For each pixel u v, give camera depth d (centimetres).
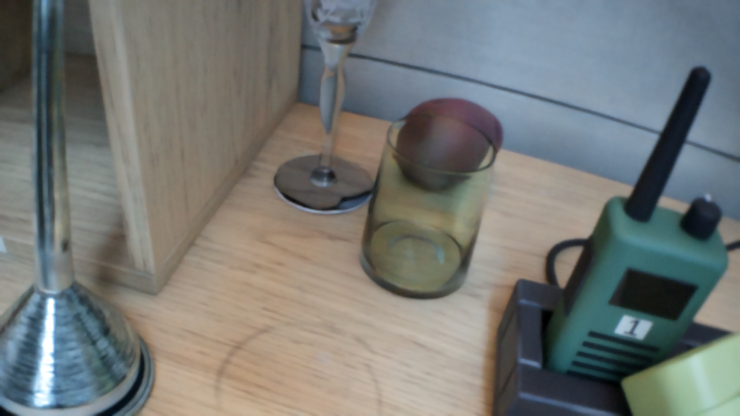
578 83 46.3
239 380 33.2
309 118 52.0
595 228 25.5
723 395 20.7
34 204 24.6
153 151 31.1
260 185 45.0
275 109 48.6
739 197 47.5
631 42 42.3
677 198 50.0
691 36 40.0
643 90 44.6
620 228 23.1
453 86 50.6
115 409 30.2
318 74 54.0
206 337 35.1
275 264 39.3
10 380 27.7
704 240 22.9
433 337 35.8
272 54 44.0
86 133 46.2
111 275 37.0
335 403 32.5
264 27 40.7
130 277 36.5
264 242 40.7
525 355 28.9
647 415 24.1
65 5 53.1
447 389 33.4
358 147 49.2
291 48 47.8
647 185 22.2
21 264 38.5
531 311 30.9
